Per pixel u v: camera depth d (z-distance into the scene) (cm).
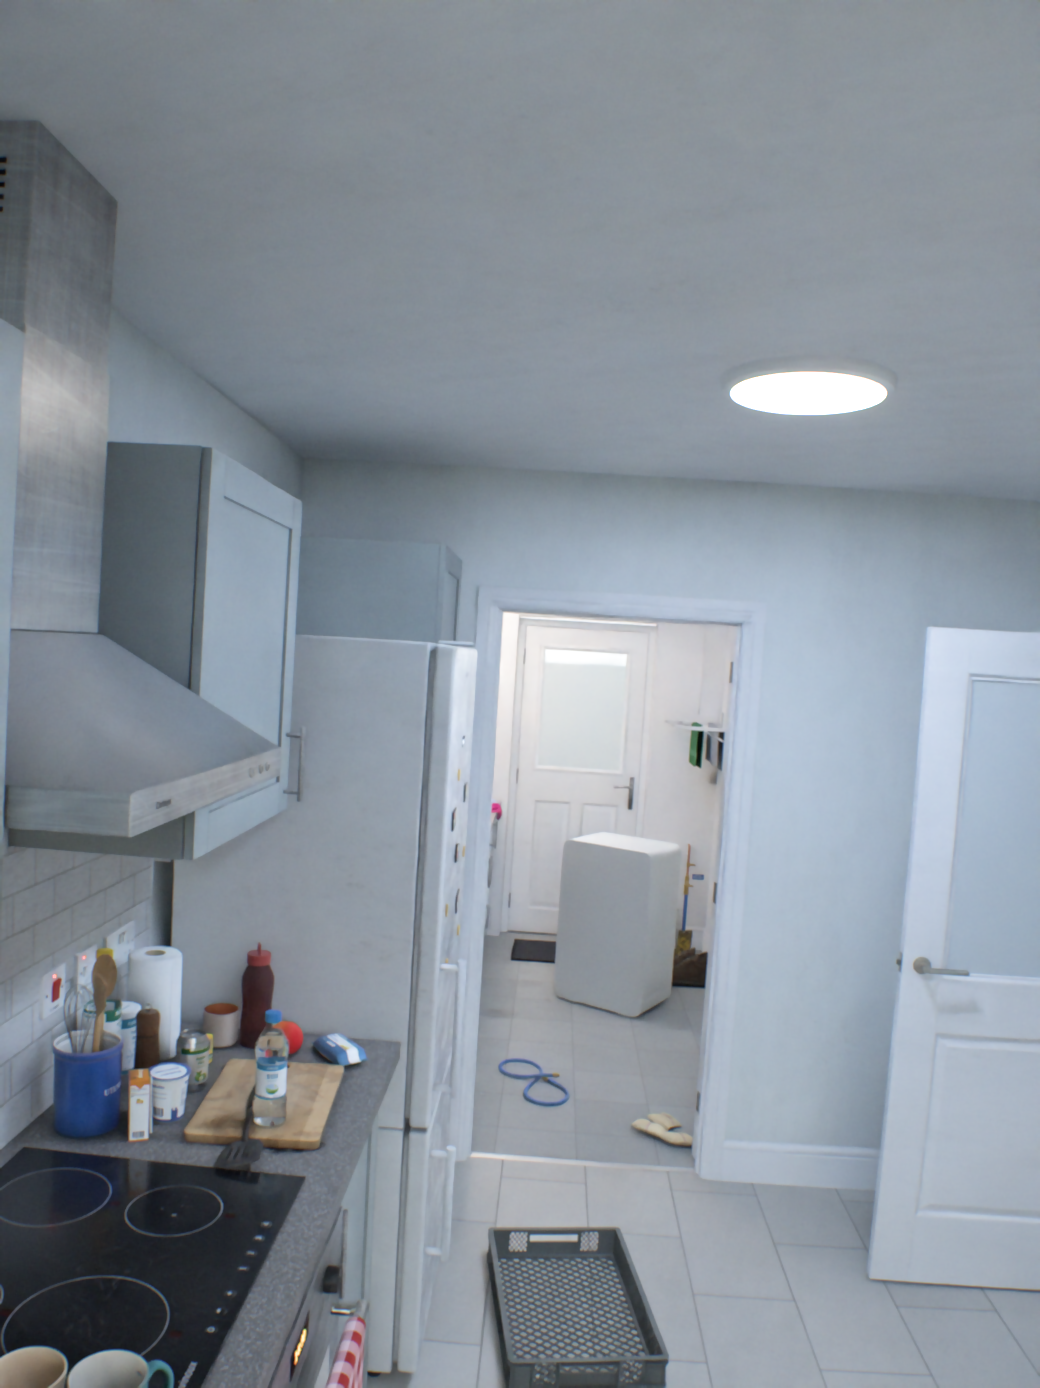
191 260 171.1
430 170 134.1
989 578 343.4
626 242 154.0
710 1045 355.7
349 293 184.1
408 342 212.1
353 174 136.4
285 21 101.9
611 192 137.4
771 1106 355.6
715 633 645.5
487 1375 249.6
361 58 108.2
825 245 149.7
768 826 350.9
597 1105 414.0
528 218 147.6
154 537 168.0
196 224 155.7
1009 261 149.6
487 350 214.6
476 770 353.1
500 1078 435.4
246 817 199.6
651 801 652.4
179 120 123.4
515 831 667.6
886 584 345.1
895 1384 252.3
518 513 349.7
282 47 106.7
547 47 104.3
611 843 533.8
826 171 126.9
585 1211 331.4
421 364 228.1
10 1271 137.8
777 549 346.2
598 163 129.4
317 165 134.2
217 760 139.7
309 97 116.9
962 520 342.9
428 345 213.4
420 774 235.5
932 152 119.8
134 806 109.6
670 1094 428.7
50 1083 190.9
